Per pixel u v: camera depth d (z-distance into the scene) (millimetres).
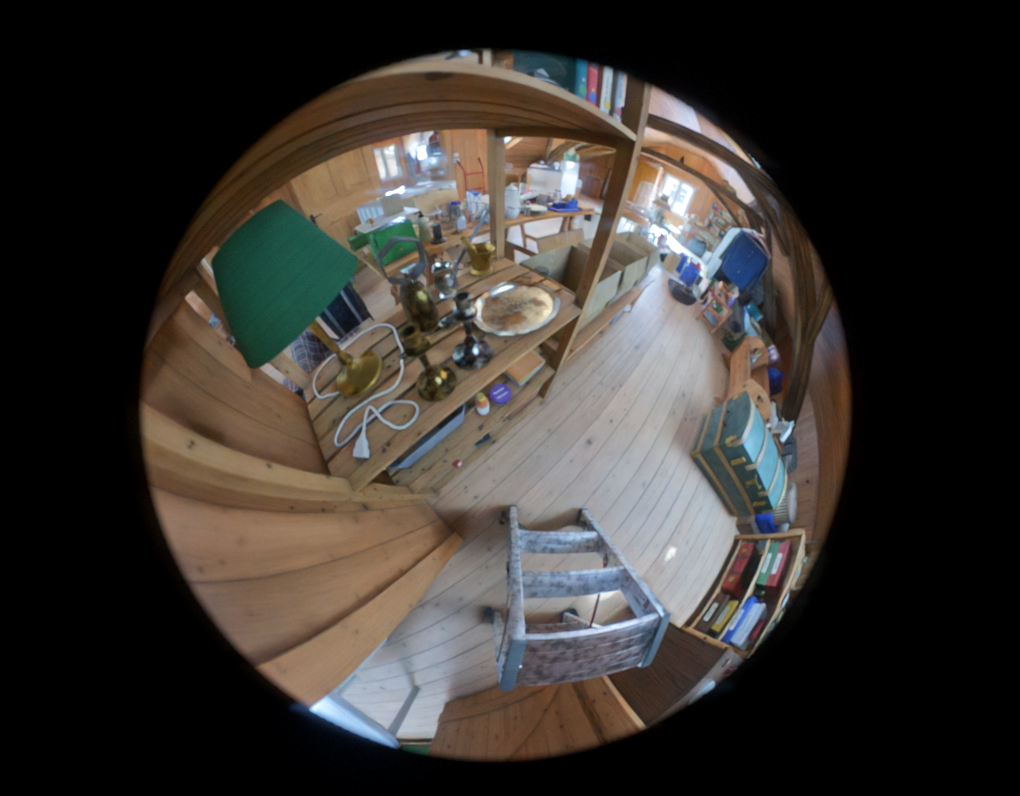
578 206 1111
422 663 580
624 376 1367
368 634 152
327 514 332
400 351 519
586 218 1788
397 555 447
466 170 1828
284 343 187
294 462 331
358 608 197
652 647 174
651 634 208
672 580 751
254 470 147
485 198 1149
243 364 264
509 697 358
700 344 1549
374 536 432
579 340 927
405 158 2343
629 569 455
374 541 414
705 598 584
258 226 73
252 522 134
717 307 1381
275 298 148
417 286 441
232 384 208
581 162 3568
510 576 492
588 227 1895
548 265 864
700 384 1345
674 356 1460
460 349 493
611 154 2636
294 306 175
